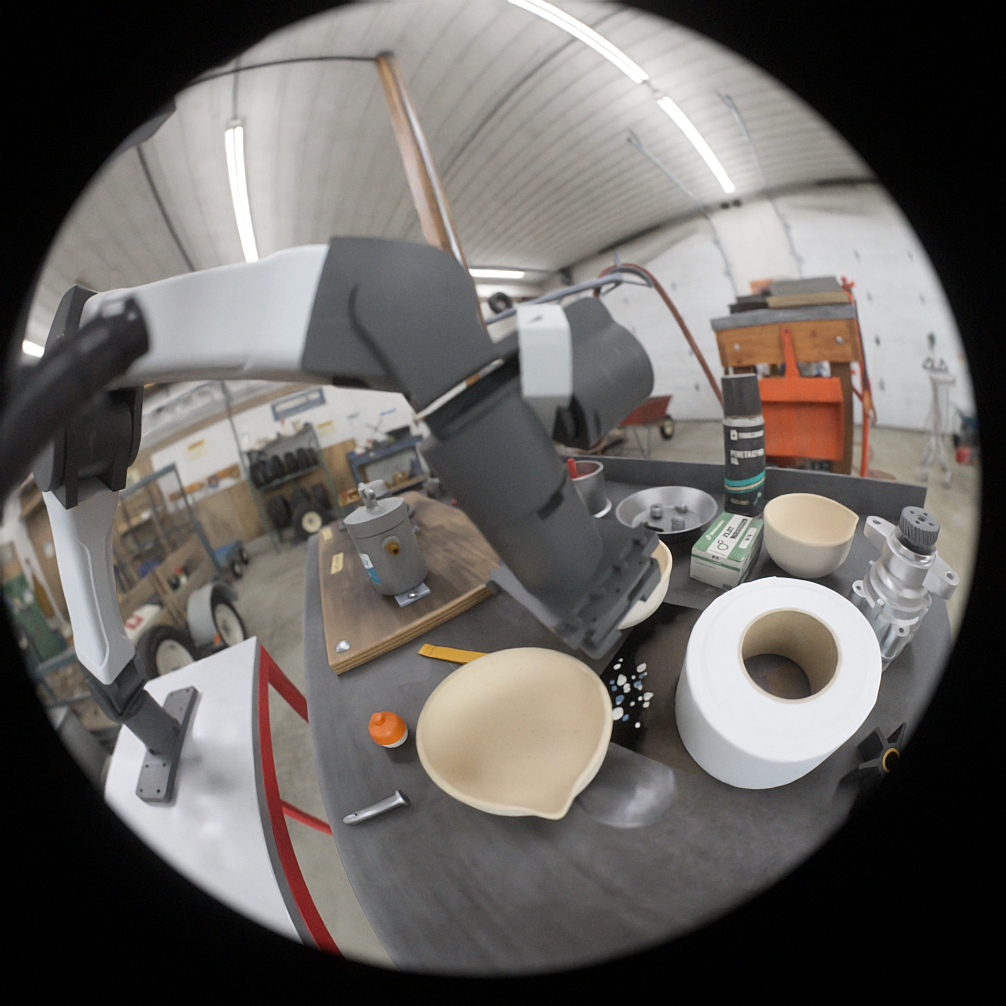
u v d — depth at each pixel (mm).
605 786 110
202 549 1659
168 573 1093
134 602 677
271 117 534
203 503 3190
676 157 1509
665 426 3536
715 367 3725
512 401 119
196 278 70
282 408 3782
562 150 1707
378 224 2553
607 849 66
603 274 700
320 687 244
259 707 221
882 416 1406
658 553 259
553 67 599
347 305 88
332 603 382
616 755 130
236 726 171
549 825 94
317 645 317
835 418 509
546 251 4392
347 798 120
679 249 3265
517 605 327
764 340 658
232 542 3304
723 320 759
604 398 126
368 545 339
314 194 1620
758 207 1757
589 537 149
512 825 99
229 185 935
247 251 1824
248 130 529
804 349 536
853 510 195
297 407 3908
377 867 65
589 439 138
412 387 95
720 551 234
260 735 181
